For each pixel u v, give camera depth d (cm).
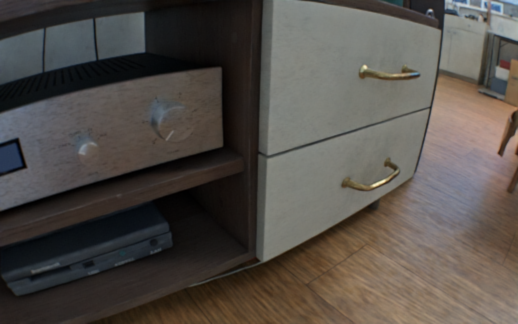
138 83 27.8
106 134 27.8
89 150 25.7
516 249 57.3
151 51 56.1
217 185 46.2
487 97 238.7
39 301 29.4
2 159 20.9
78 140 26.0
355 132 45.0
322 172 43.7
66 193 28.2
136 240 38.7
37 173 24.1
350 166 48.0
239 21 30.6
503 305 42.4
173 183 32.6
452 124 147.3
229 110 37.3
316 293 52.4
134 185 30.7
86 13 29.9
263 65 31.5
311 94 35.9
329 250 63.3
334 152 43.6
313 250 63.4
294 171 39.7
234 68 33.9
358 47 37.8
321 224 49.9
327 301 50.5
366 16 36.3
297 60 32.4
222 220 48.6
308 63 33.6
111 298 33.3
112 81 28.3
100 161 28.4
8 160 21.4
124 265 39.3
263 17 29.2
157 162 32.8
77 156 25.2
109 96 26.4
